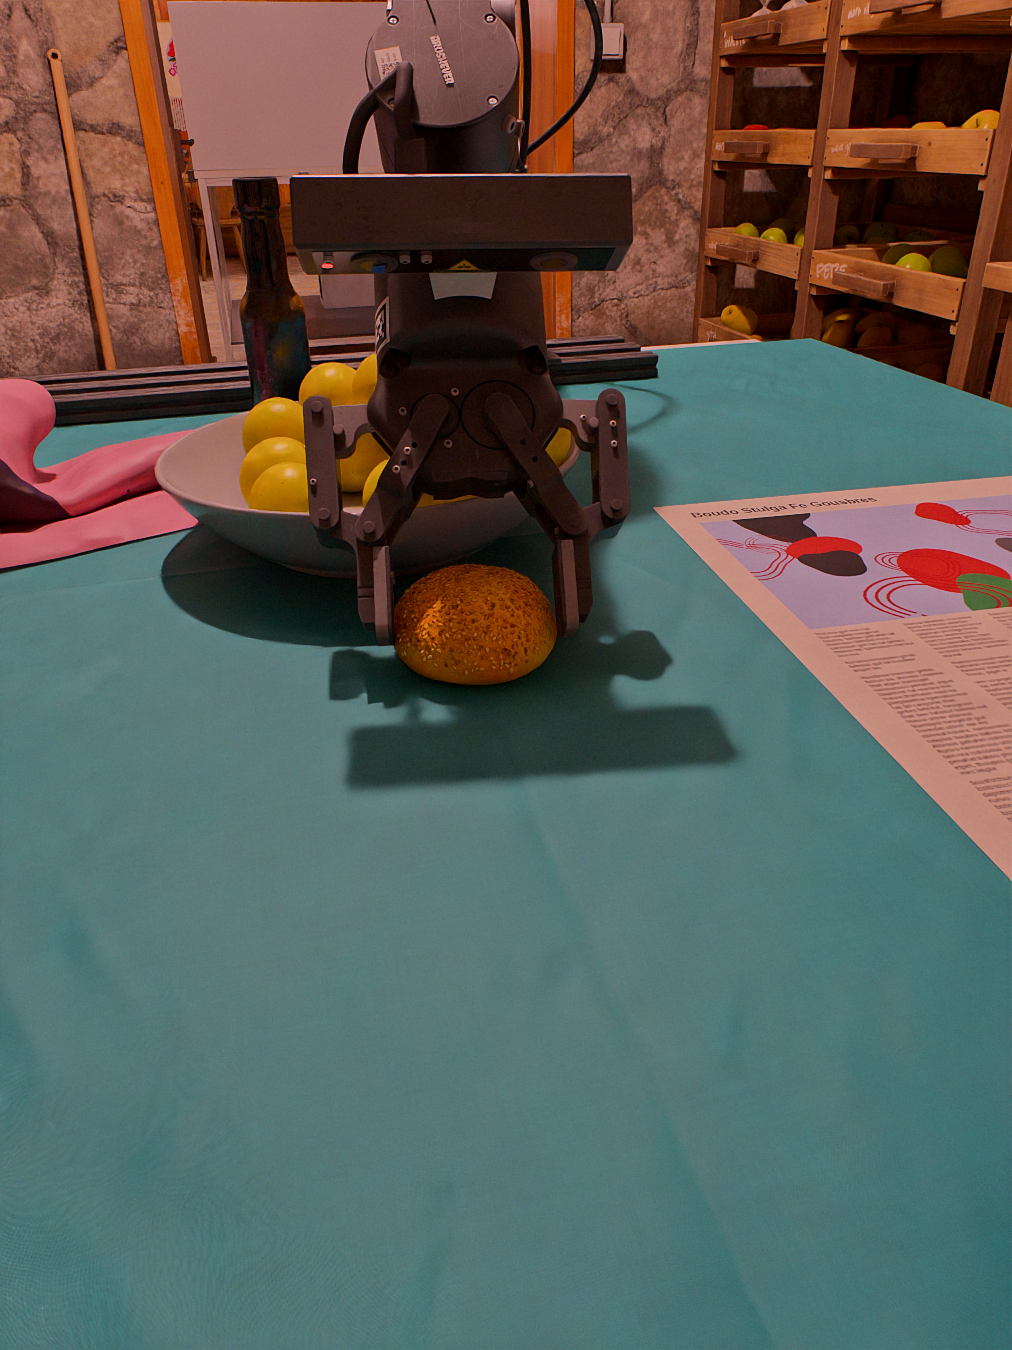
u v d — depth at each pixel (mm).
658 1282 191
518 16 5590
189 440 549
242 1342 182
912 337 2278
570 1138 218
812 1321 184
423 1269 194
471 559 514
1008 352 1456
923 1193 206
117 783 342
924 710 374
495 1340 182
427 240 345
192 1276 193
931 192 2408
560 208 348
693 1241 198
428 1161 214
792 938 271
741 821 317
